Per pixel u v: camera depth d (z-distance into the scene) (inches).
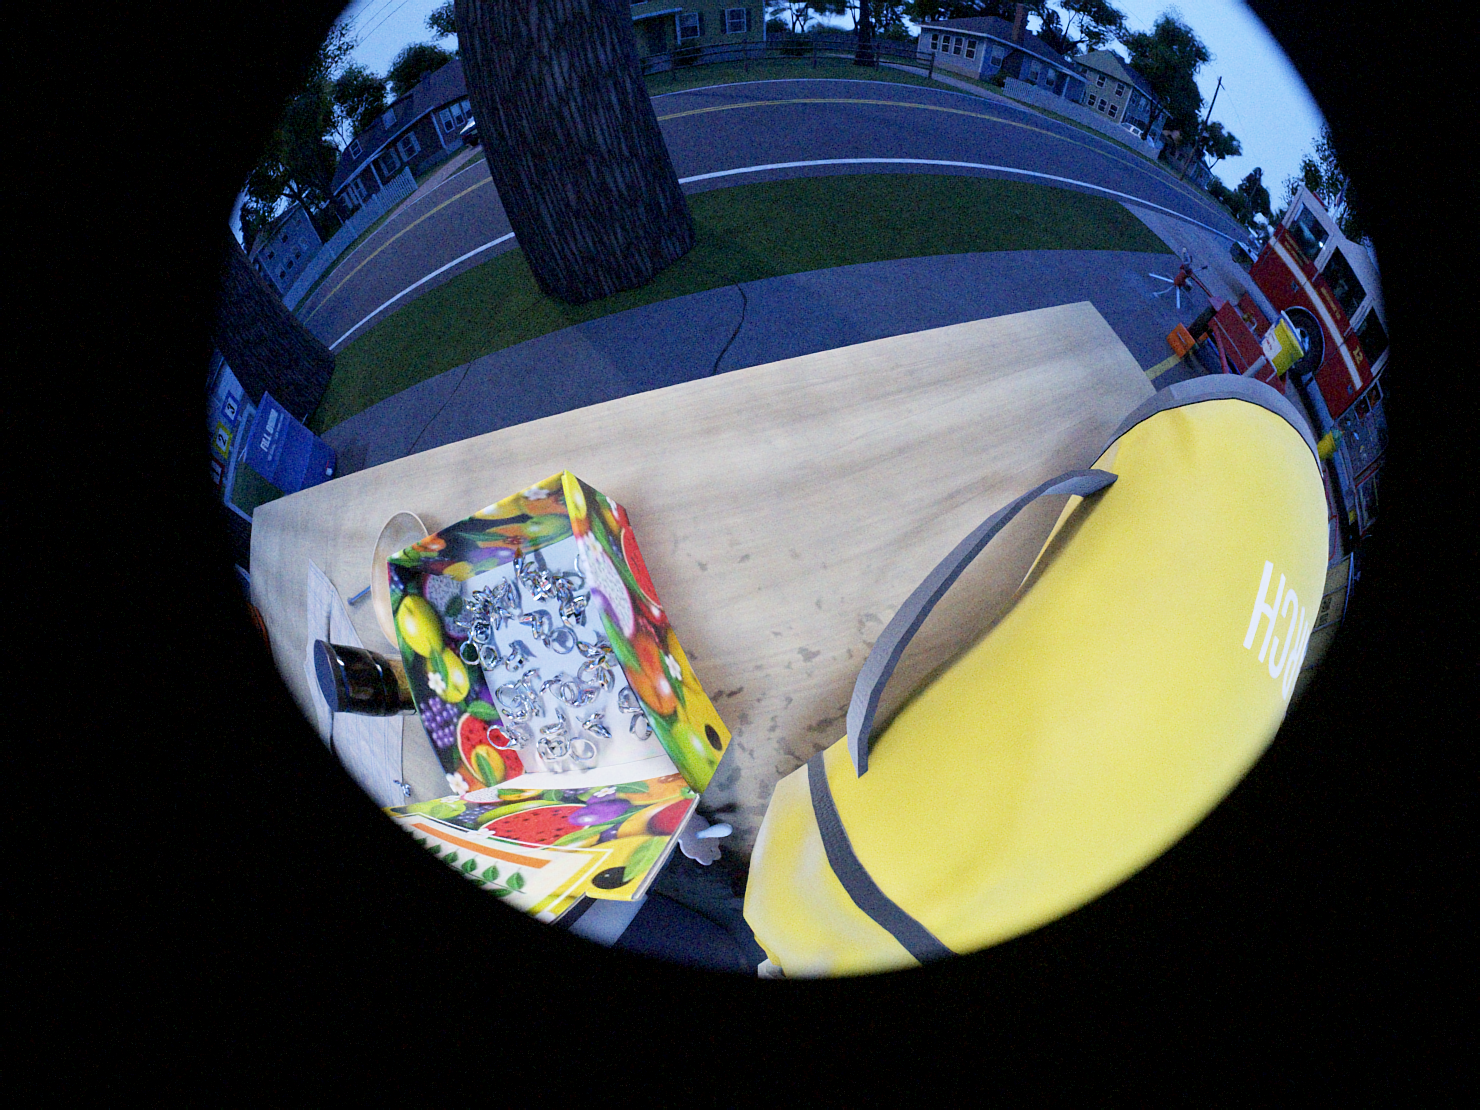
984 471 10.16
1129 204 135.32
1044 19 714.60
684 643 7.38
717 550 8.89
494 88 27.64
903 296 68.06
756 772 5.30
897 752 3.09
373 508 7.75
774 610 8.01
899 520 9.39
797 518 9.46
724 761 5.46
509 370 57.28
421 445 46.28
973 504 9.57
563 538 8.58
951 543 8.94
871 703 3.68
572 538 8.71
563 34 26.99
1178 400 5.20
